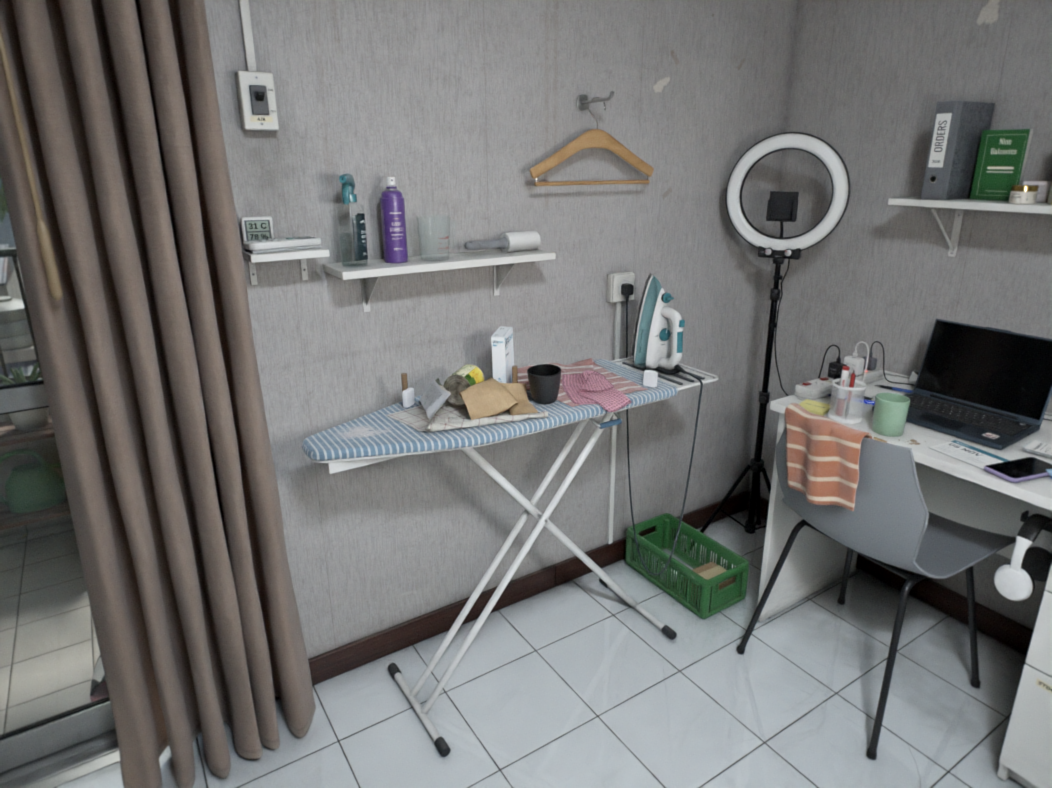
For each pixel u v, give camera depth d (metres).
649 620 2.148
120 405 1.291
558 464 1.906
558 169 1.924
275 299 1.588
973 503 1.965
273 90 1.438
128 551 1.516
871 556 1.667
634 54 1.967
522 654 2.016
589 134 1.860
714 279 2.396
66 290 1.321
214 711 1.535
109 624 1.390
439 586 2.070
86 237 1.189
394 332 1.775
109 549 1.357
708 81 2.147
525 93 1.807
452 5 1.641
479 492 2.063
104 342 1.242
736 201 2.185
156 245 1.254
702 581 2.123
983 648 2.036
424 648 2.042
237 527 1.472
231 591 1.495
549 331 2.053
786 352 2.550
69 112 1.255
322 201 1.590
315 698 1.854
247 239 1.479
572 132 1.919
